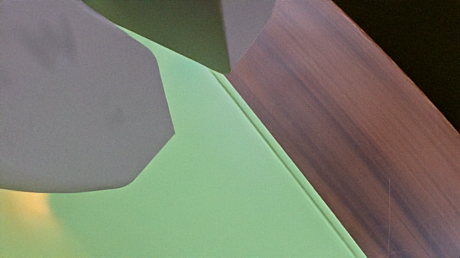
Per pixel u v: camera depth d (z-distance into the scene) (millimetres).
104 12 88
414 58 390
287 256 114
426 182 138
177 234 115
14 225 112
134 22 82
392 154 143
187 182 122
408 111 152
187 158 126
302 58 159
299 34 165
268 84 152
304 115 147
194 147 128
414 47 384
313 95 152
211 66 77
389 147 144
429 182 139
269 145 130
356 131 146
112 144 50
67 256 109
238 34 65
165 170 124
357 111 150
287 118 146
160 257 112
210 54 72
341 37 166
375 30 417
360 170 139
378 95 154
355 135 145
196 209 119
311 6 173
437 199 136
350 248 116
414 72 398
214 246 114
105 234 113
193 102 135
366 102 152
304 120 146
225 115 134
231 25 60
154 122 58
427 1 348
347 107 150
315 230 118
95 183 52
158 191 121
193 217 118
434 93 387
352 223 130
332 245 116
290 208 121
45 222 113
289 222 119
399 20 385
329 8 173
